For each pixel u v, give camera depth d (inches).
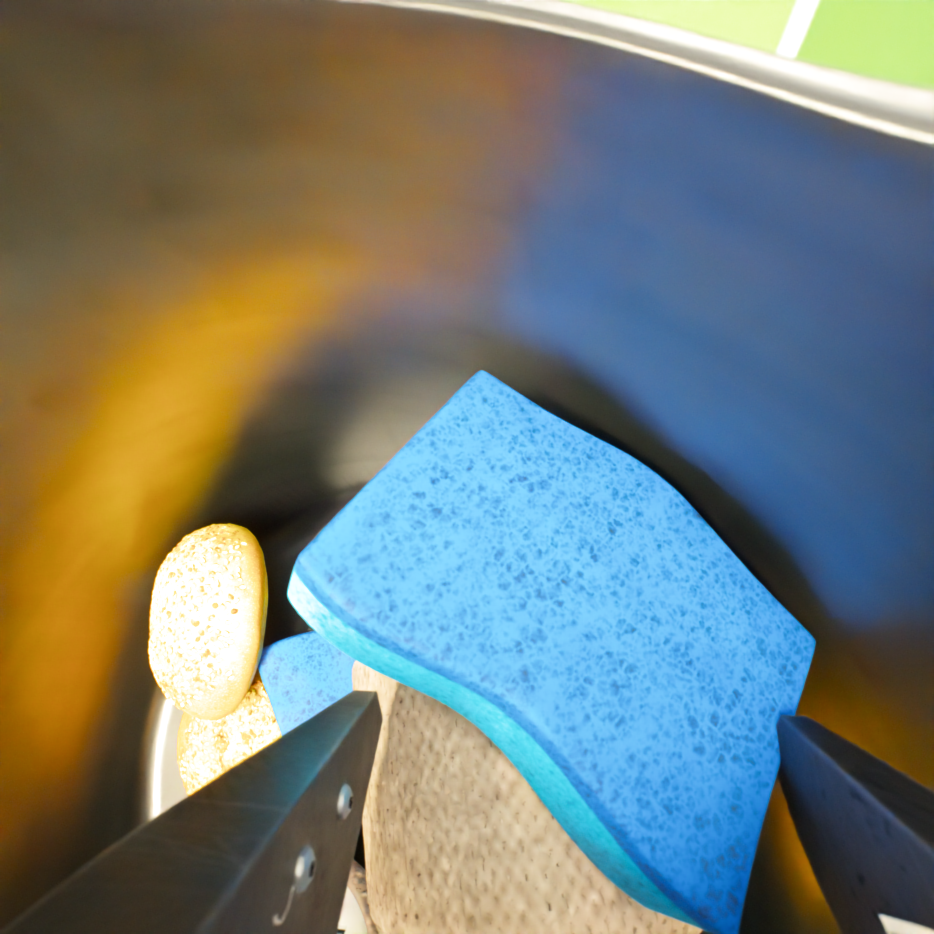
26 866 9.22
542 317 4.95
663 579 5.22
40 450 6.88
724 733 4.75
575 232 4.02
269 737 9.56
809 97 2.53
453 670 4.38
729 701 4.89
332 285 5.46
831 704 5.95
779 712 4.98
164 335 6.11
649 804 4.33
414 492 4.87
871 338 3.28
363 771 4.82
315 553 4.42
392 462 4.95
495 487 5.12
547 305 4.79
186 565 8.64
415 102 3.56
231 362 6.73
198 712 8.75
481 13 2.88
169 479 8.57
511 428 5.45
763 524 5.35
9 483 6.97
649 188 3.41
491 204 4.12
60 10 3.43
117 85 3.78
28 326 5.51
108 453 7.51
